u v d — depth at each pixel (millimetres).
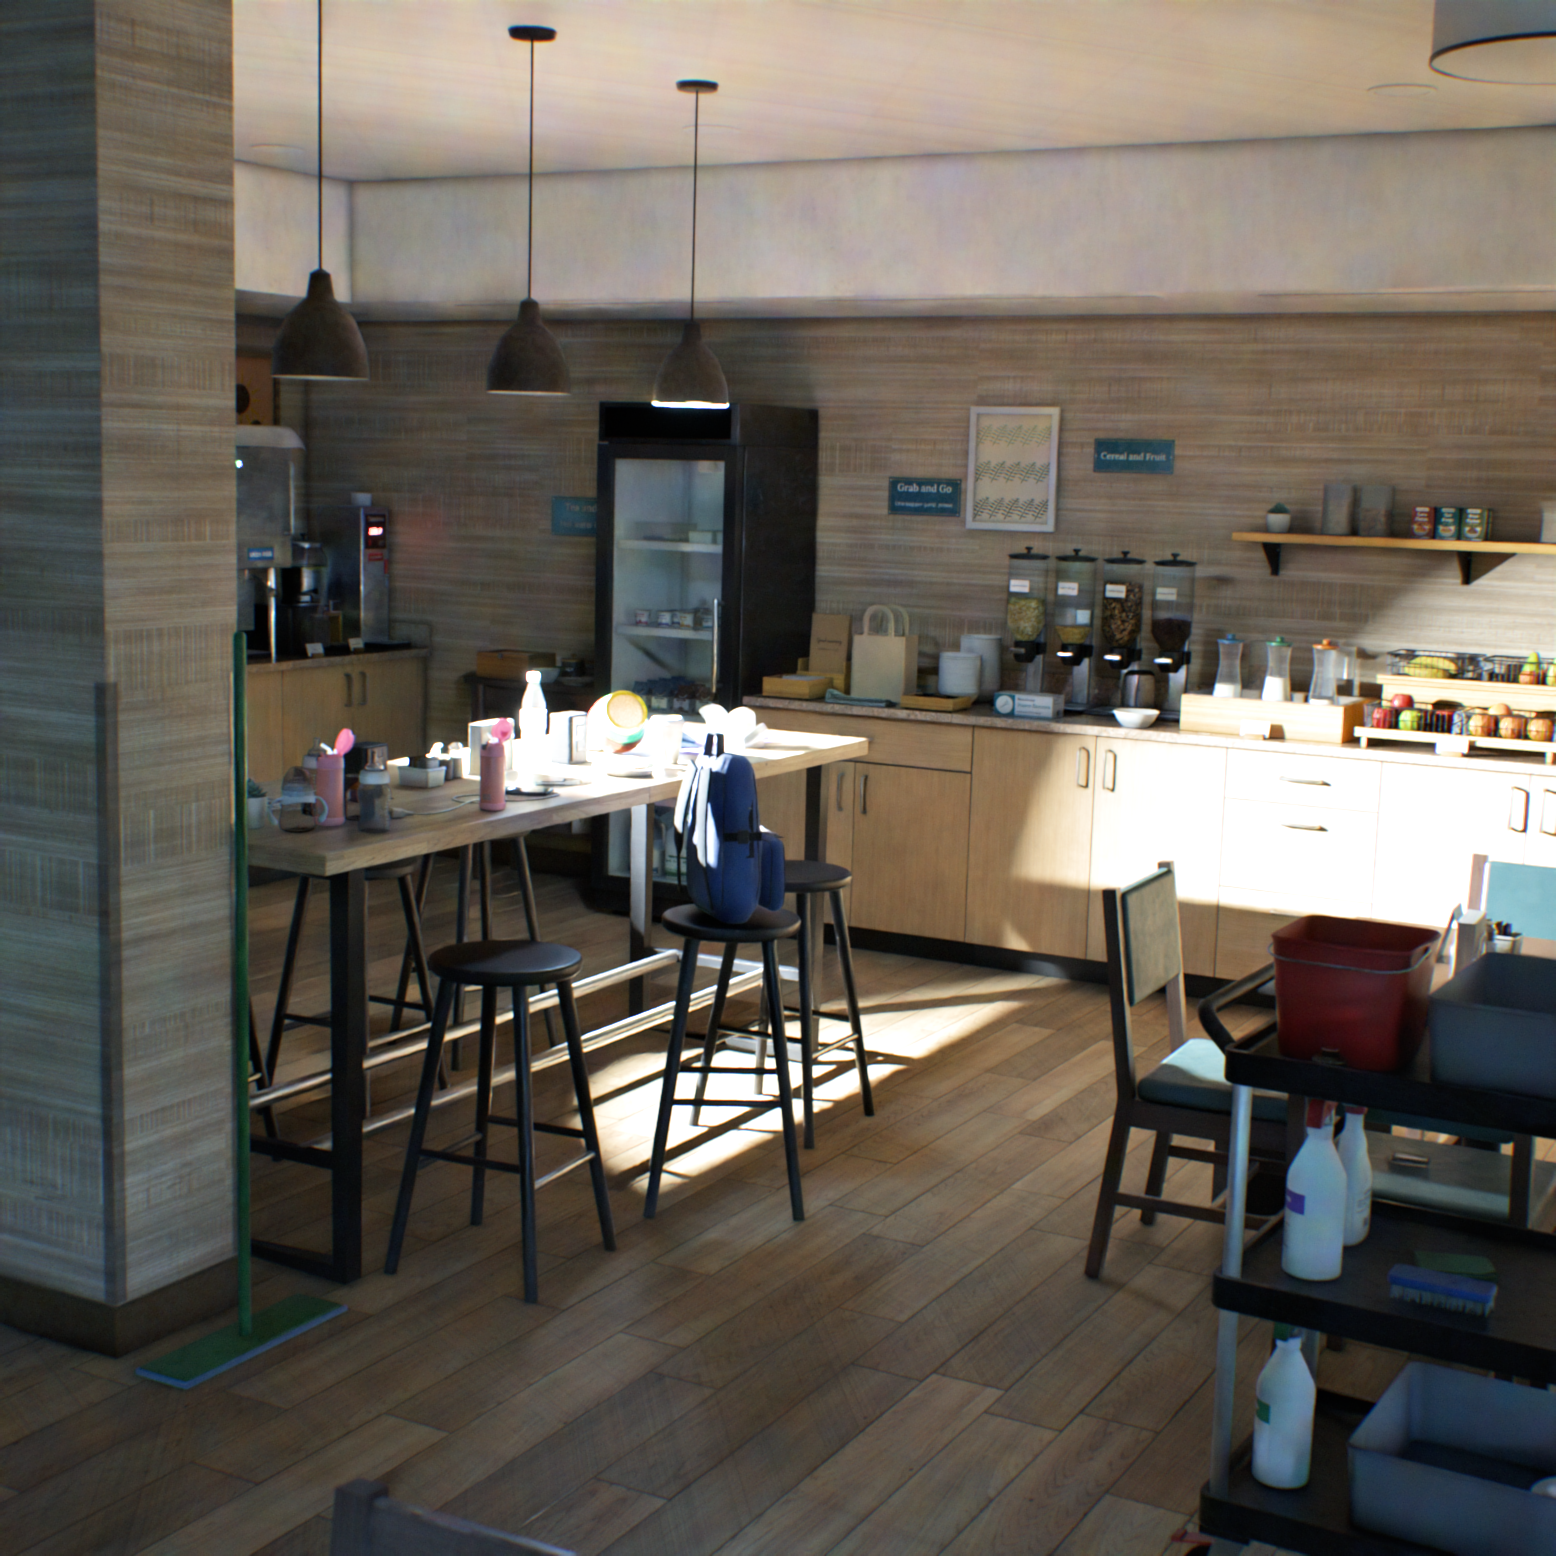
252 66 5856
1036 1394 4148
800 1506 3674
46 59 3915
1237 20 4915
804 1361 4270
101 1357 4196
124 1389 4058
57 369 3987
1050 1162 5548
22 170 3973
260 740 8609
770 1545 3538
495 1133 5658
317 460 9653
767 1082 6197
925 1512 3666
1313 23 4924
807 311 8092
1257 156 6619
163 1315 4288
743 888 5008
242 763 4115
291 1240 4849
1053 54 5373
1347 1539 3206
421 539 9425
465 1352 4268
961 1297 4625
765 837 5117
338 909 4473
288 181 7979
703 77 5830
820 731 7826
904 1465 3837
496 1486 3715
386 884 8903
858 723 7749
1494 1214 3869
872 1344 4363
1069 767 7381
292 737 8772
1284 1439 3376
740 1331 4410
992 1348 4360
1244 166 6641
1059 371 7945
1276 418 7582
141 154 3972
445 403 9284
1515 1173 3784
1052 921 7474
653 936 8067
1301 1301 3202
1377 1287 3300
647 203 7663
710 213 7547
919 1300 4601
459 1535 1802
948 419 8176
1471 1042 3097
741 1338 4374
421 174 7998
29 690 4114
